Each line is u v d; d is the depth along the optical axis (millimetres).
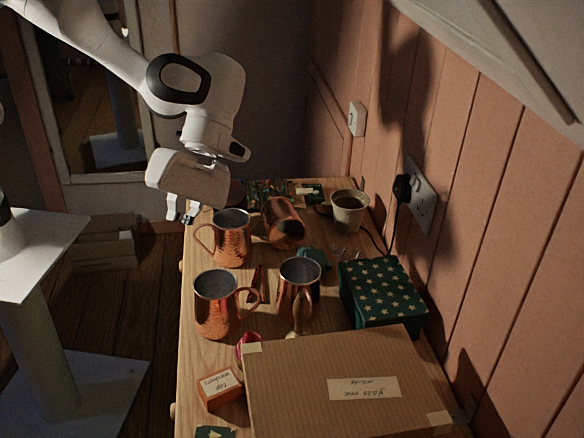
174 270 2214
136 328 1930
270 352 762
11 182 2221
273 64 2042
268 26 1951
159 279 2163
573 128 477
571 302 547
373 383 719
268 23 1945
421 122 935
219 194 978
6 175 2192
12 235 1201
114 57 946
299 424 663
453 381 857
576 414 545
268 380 720
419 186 929
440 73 845
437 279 901
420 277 980
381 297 915
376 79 1185
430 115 893
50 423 1572
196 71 873
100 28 900
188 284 1046
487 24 395
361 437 650
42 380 1451
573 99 393
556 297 572
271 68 2050
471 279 775
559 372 573
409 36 966
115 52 945
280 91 2113
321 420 669
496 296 704
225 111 909
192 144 905
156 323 1956
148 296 2075
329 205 1227
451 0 610
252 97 2111
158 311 2026
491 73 642
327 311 993
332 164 1642
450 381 869
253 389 706
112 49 942
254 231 1205
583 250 524
